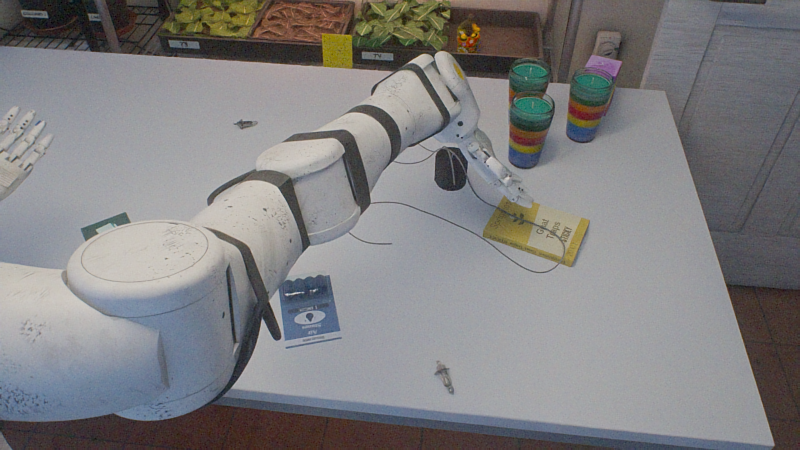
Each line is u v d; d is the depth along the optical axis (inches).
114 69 60.20
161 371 15.43
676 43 59.01
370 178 27.71
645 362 37.57
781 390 69.81
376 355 37.77
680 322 39.68
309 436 65.56
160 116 54.82
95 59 61.48
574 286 41.69
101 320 14.58
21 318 14.27
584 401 35.71
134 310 14.73
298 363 37.32
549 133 53.58
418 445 64.98
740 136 65.25
